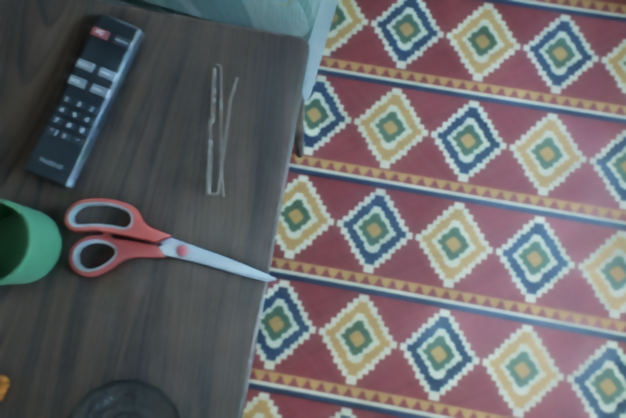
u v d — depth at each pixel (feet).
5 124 2.008
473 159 3.735
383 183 3.711
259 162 1.991
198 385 1.885
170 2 2.728
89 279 1.933
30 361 1.895
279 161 1.992
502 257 3.645
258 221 1.962
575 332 3.581
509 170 3.725
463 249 3.651
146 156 1.993
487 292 3.614
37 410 1.874
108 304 1.921
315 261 3.638
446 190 3.705
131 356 1.898
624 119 3.774
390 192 3.703
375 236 3.662
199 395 1.881
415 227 3.671
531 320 3.590
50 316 1.916
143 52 2.046
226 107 2.019
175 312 1.918
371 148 3.744
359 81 3.808
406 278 3.624
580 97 3.795
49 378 1.888
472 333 3.578
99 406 1.876
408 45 3.844
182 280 1.933
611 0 3.889
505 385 3.535
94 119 1.948
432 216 3.681
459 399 3.522
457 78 3.812
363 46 3.843
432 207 3.689
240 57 2.045
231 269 1.914
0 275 1.904
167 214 1.964
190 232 1.956
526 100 3.791
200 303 1.922
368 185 3.709
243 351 1.900
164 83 2.031
